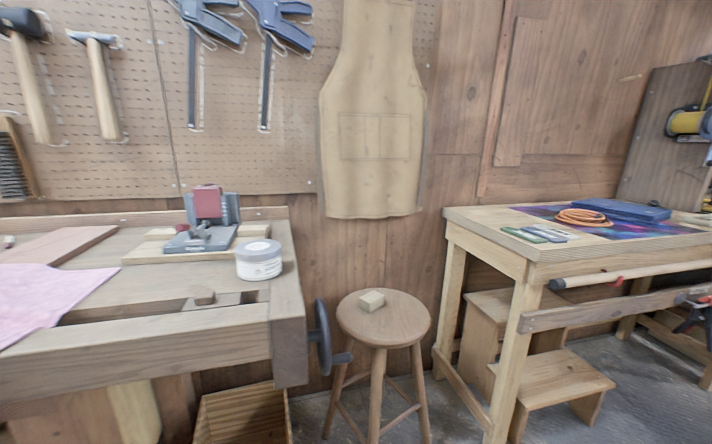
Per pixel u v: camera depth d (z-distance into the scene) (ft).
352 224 3.809
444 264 4.391
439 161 3.861
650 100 4.355
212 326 1.480
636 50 4.134
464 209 3.975
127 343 1.387
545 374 3.920
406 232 4.055
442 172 3.921
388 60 3.089
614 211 3.663
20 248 2.253
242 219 3.238
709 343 3.429
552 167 4.369
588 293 5.462
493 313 4.011
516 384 3.320
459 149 3.883
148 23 2.625
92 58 2.517
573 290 5.327
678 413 4.271
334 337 4.272
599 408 4.328
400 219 3.970
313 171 3.397
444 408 4.283
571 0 3.666
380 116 3.203
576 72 3.991
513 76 3.737
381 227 3.932
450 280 4.221
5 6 2.375
